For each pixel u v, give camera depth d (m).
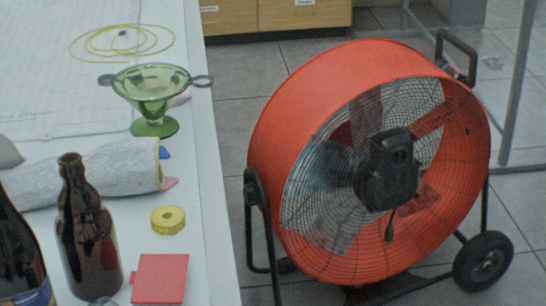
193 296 0.898
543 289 2.066
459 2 3.761
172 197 1.081
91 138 1.233
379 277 1.970
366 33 3.644
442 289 2.088
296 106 1.708
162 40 1.588
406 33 3.668
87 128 1.256
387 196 1.787
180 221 1.005
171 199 1.077
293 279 2.145
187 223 1.026
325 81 1.698
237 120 2.965
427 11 3.990
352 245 2.106
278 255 2.241
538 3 4.128
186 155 1.180
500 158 2.572
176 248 0.979
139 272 0.888
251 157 1.844
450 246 2.255
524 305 2.013
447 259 2.202
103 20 1.695
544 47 3.571
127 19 1.695
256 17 3.498
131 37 1.601
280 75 3.312
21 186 1.022
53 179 1.033
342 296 2.077
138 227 1.020
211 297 0.896
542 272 2.130
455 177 2.046
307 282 2.132
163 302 0.843
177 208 1.031
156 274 0.884
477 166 1.890
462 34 3.707
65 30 1.650
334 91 1.655
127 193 1.054
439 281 2.054
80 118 1.286
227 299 0.893
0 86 1.409
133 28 1.646
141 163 1.039
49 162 1.052
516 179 2.562
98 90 1.379
